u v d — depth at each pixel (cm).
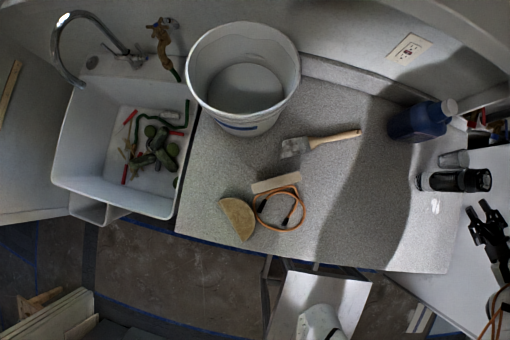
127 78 67.2
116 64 67.4
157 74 67.1
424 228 61.1
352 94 63.2
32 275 148.3
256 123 43.5
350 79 58.2
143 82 69.3
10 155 69.9
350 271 88.6
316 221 61.3
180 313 148.1
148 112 97.9
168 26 44.1
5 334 65.7
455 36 9.5
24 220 81.2
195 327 147.5
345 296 74.3
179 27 51.6
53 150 97.9
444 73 41.8
